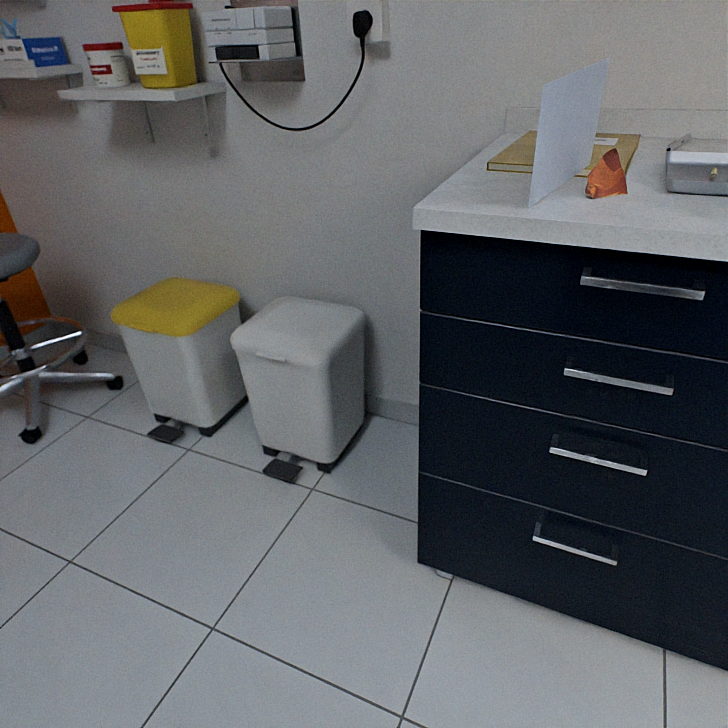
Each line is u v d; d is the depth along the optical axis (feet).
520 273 2.441
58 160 5.971
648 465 2.672
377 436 5.589
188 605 4.041
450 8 3.653
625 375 2.481
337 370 4.642
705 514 2.678
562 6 3.392
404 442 5.491
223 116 4.814
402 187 4.450
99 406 6.257
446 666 3.578
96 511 4.879
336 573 4.220
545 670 3.529
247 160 4.944
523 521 3.227
